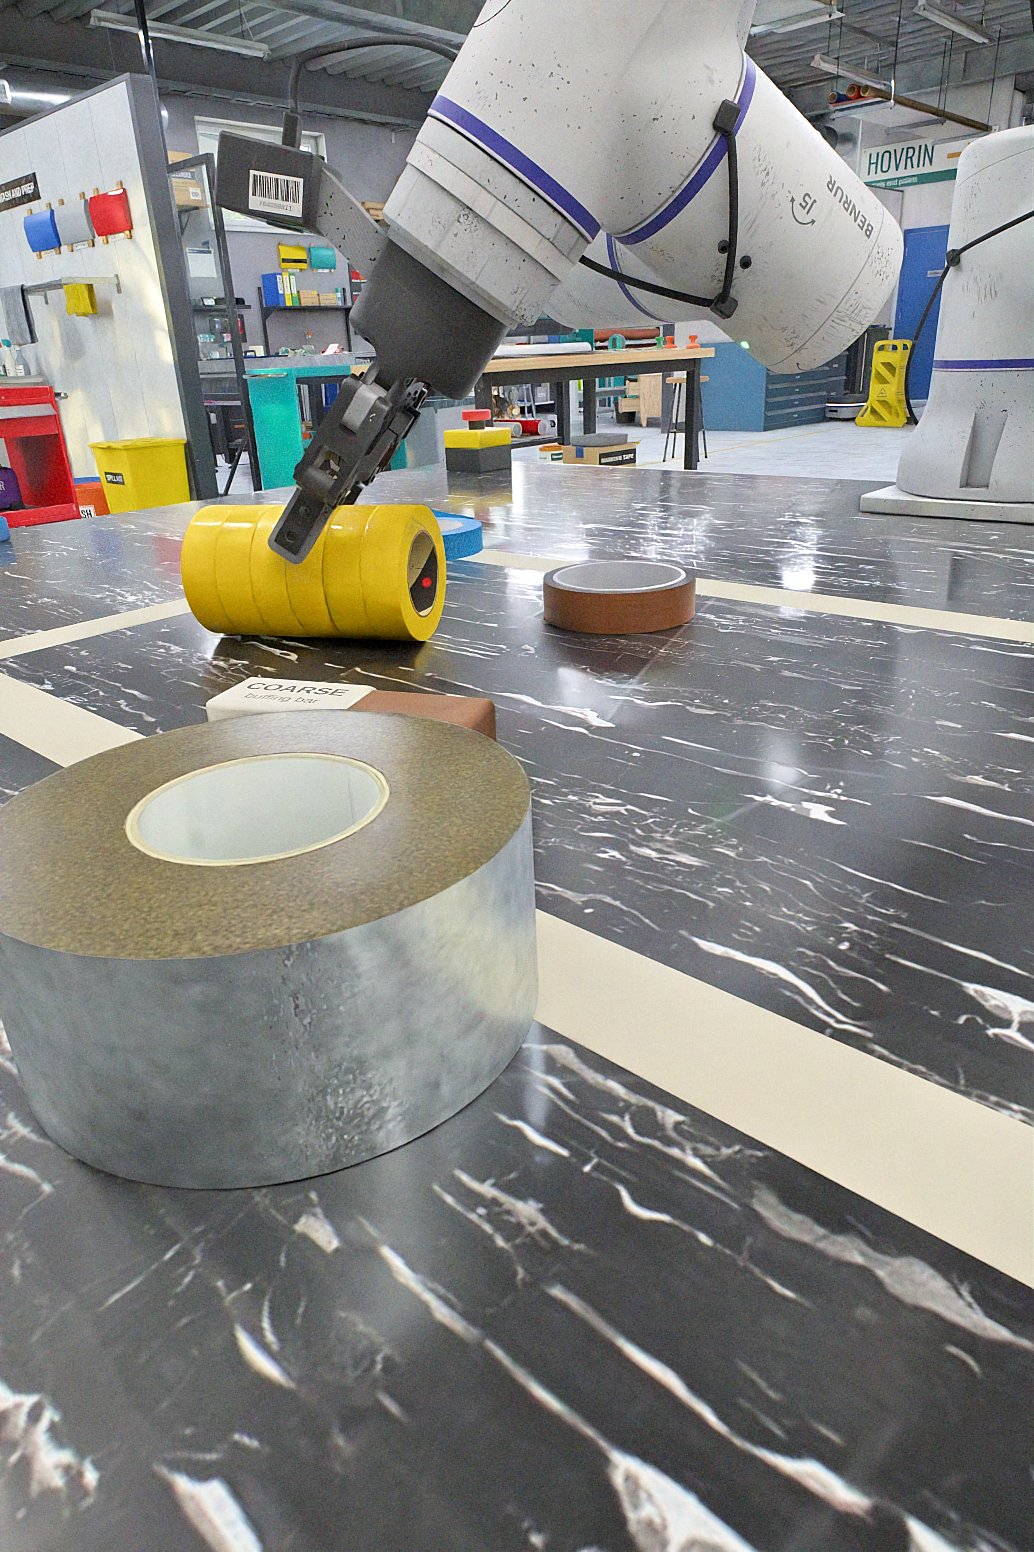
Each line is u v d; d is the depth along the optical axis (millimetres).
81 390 5759
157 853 214
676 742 410
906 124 9842
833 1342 163
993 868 304
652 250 504
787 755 392
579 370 3585
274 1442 152
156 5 8381
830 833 330
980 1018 238
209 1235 189
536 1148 206
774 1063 226
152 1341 169
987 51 10704
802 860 314
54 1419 157
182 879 203
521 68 429
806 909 287
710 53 444
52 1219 194
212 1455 151
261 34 9183
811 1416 152
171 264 4790
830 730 415
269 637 593
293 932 182
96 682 524
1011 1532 137
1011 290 791
